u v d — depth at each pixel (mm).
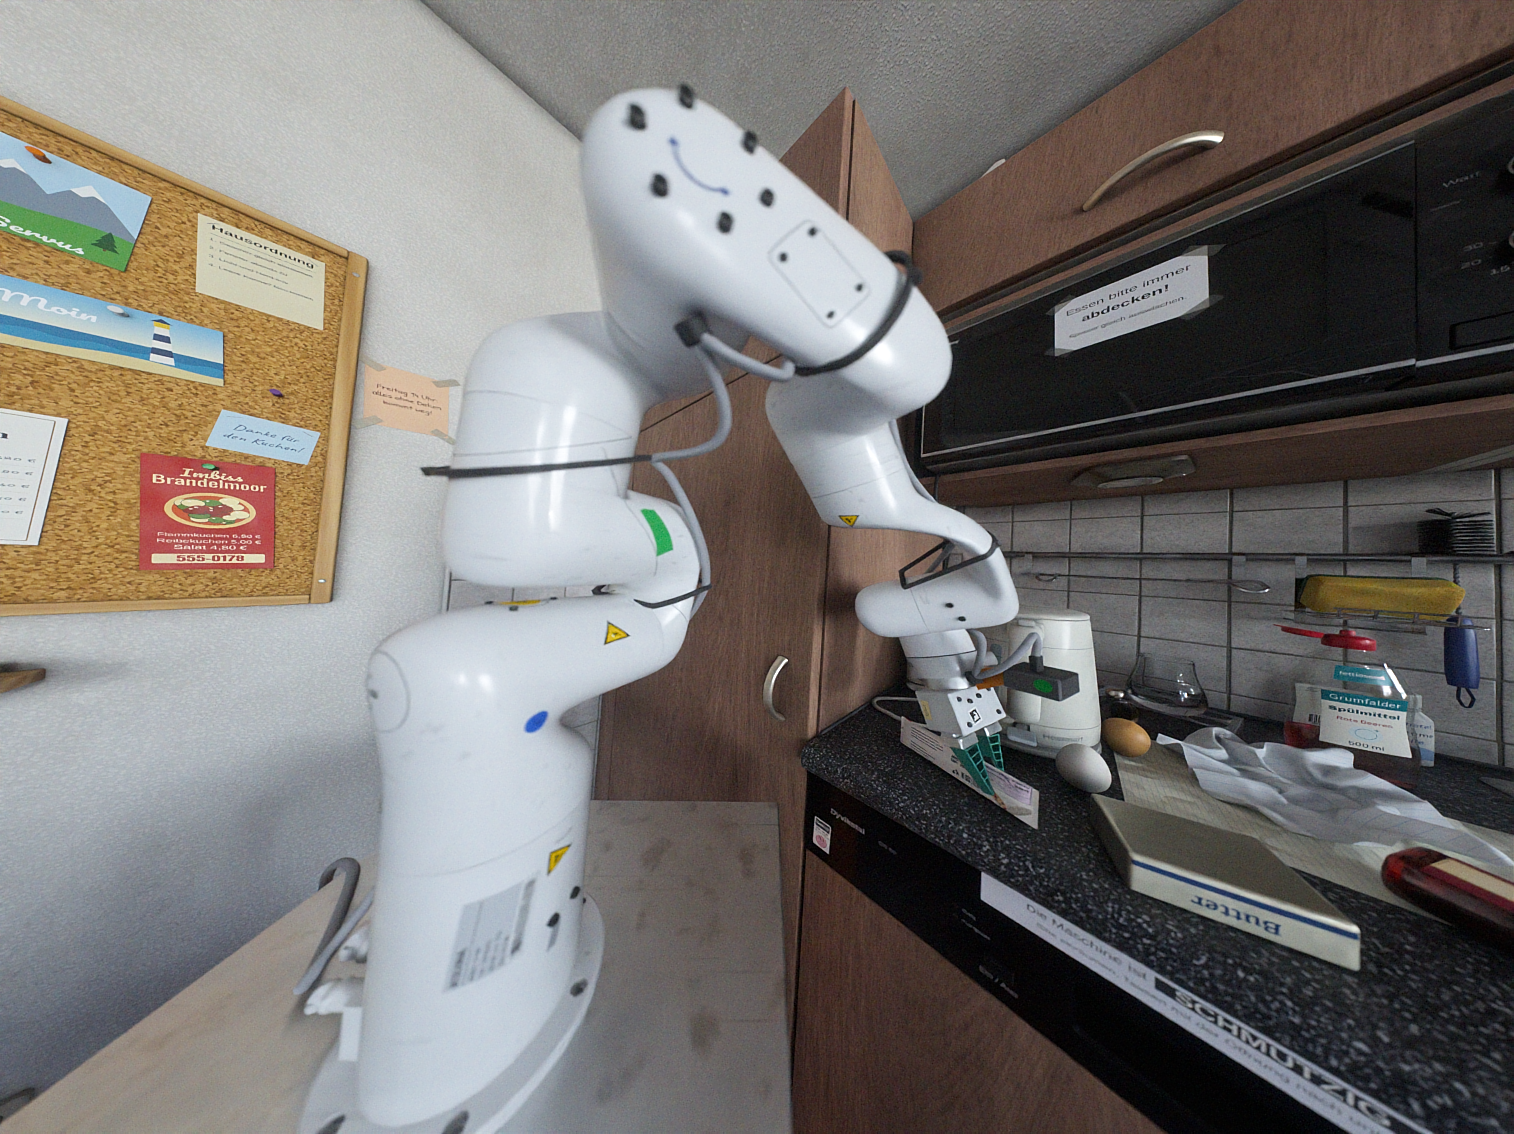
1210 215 386
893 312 144
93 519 413
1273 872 218
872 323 149
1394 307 275
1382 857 264
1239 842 242
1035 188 488
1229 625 542
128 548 429
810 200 133
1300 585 475
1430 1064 152
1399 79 302
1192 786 345
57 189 394
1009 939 263
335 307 544
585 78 704
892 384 167
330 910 237
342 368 547
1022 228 496
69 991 414
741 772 489
